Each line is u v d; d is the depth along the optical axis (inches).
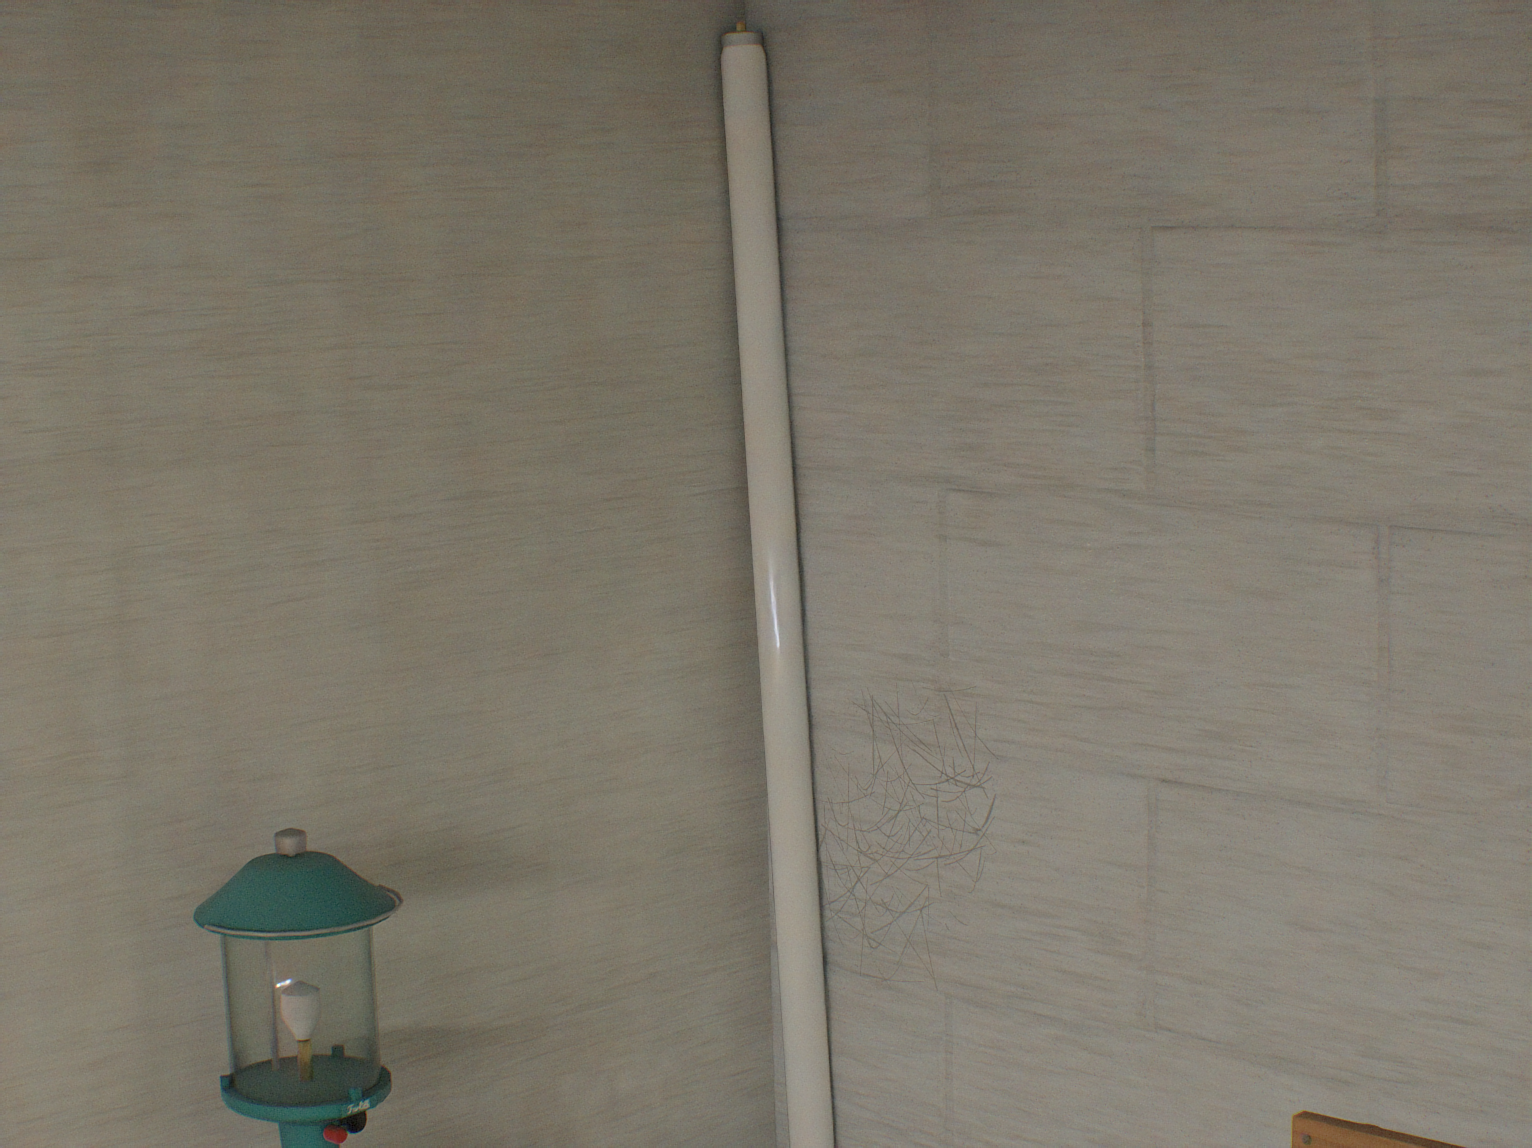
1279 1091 79.22
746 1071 93.57
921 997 88.98
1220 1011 80.46
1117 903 82.78
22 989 73.49
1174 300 78.74
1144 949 82.35
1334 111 74.12
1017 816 85.22
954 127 83.79
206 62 75.33
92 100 72.87
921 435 86.22
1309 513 76.49
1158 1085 82.42
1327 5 73.83
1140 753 81.53
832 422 88.84
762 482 89.31
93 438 73.84
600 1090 88.89
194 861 77.22
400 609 81.73
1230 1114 80.59
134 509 74.95
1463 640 73.21
